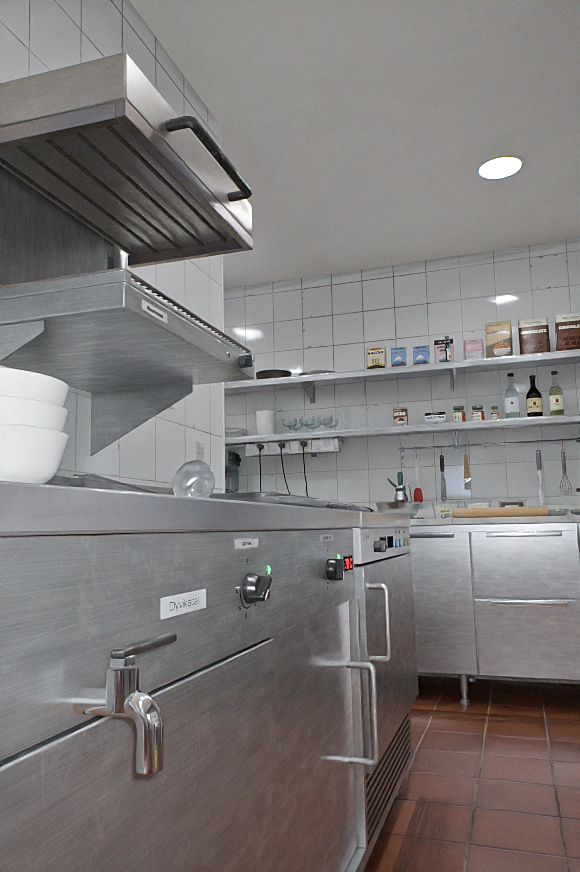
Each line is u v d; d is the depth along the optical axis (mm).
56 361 1489
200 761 783
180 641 758
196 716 780
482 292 4159
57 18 1813
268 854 964
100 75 1211
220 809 826
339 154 3066
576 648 3150
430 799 2200
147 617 694
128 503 651
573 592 3181
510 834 1951
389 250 4127
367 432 3966
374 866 1780
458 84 2613
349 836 1450
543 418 3678
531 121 2862
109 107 1197
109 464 1902
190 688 770
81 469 1778
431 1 2208
